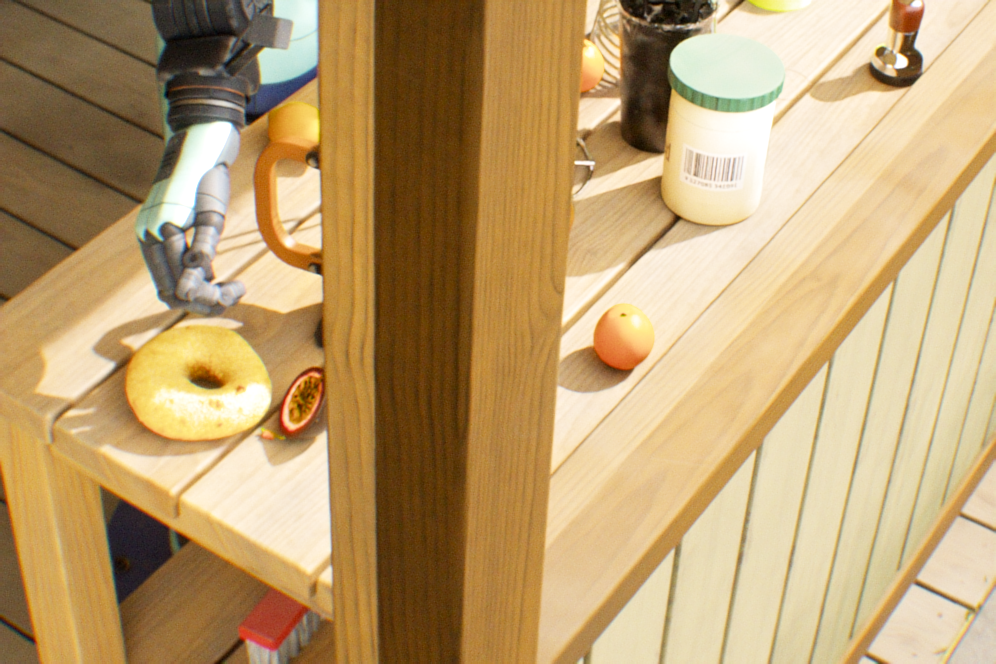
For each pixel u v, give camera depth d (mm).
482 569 1025
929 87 1732
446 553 999
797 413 1600
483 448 965
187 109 1448
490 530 1014
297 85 1903
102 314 1563
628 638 1428
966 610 2493
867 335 1707
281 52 1872
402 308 917
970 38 1804
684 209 1720
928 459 2178
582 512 1288
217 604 1903
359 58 848
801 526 1766
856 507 1940
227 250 1642
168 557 2394
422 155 857
